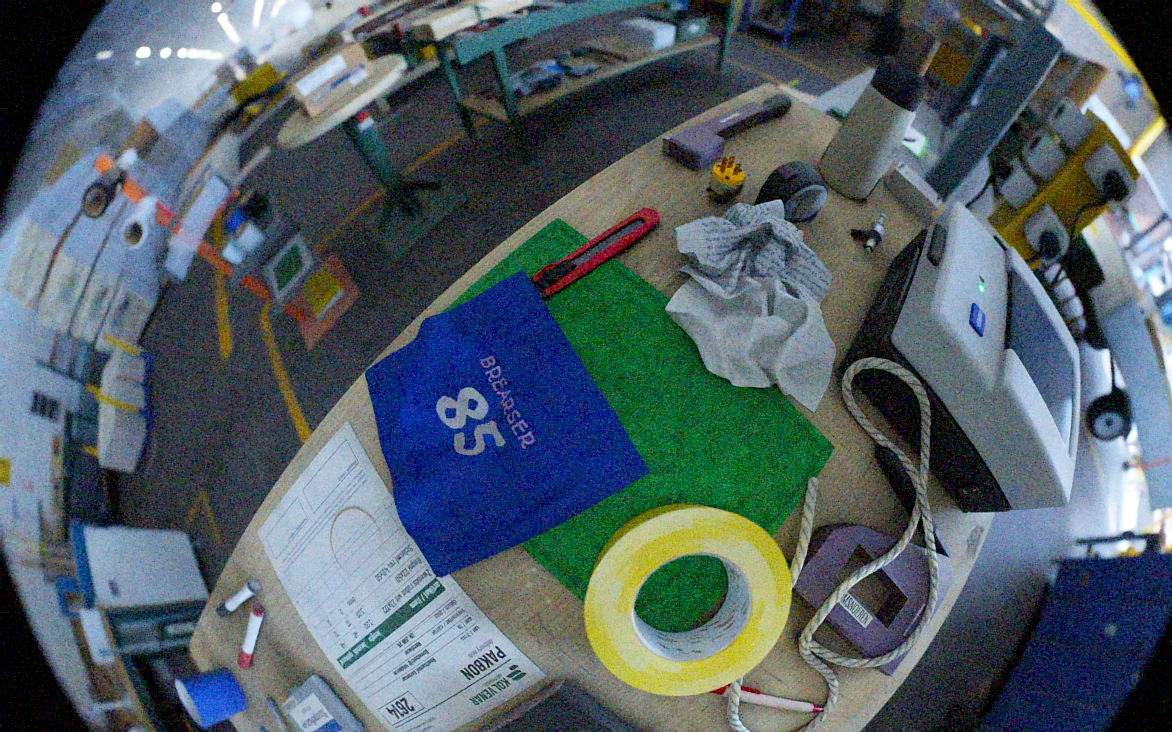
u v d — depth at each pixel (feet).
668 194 1.126
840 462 0.821
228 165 6.458
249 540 0.800
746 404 0.875
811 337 0.766
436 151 5.645
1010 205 0.876
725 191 1.018
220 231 6.160
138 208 1.043
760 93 1.391
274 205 3.011
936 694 2.111
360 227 5.129
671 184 1.143
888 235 1.060
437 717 0.631
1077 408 0.347
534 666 0.697
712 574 0.748
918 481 0.671
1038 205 0.629
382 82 2.482
